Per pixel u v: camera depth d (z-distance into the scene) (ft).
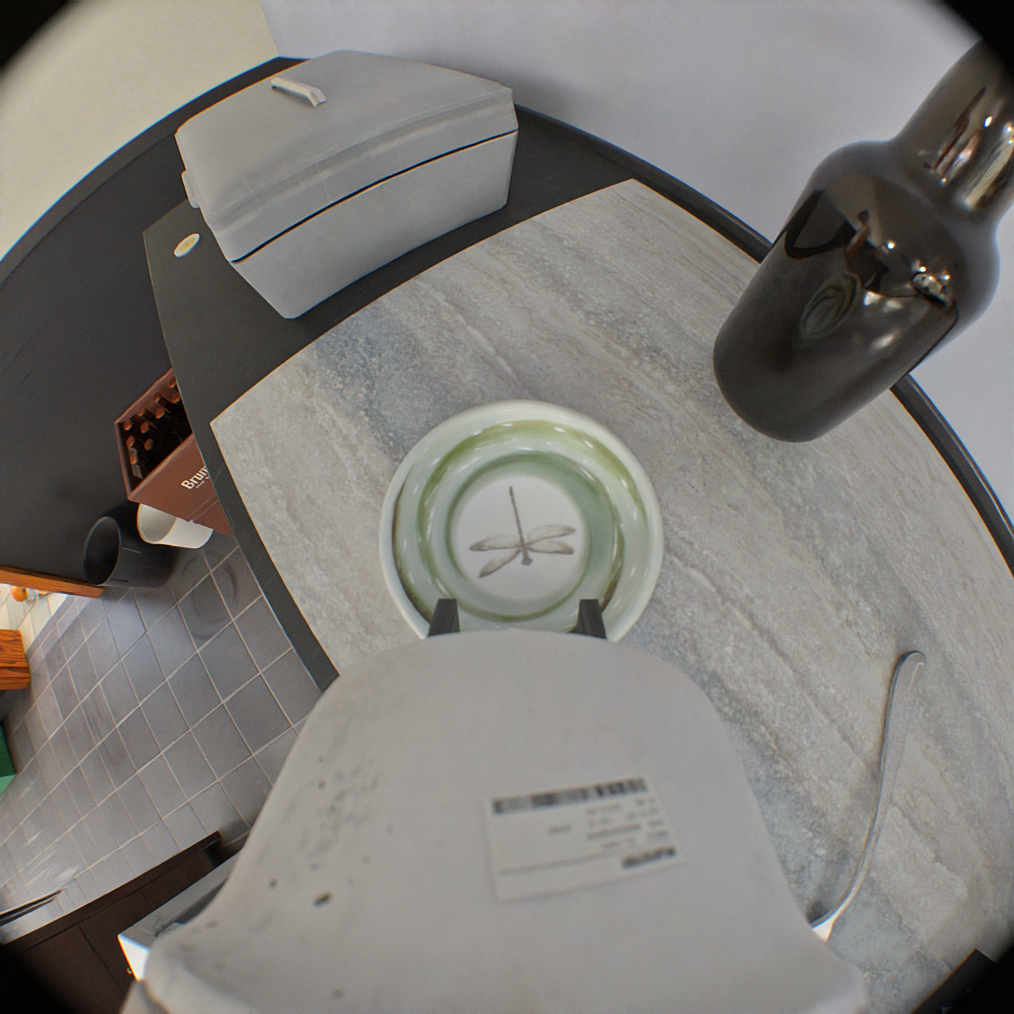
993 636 0.403
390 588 0.403
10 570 2.407
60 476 2.501
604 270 0.621
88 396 2.311
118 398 2.577
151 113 1.208
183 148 0.500
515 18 0.571
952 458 0.512
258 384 0.578
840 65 0.264
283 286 0.539
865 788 0.366
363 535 0.500
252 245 0.439
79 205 1.298
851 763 0.381
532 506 0.474
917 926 0.255
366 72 0.495
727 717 0.418
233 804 3.105
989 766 0.332
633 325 0.583
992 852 0.266
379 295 0.629
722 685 0.431
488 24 0.627
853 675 0.418
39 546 2.666
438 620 0.269
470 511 0.474
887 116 0.272
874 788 0.364
